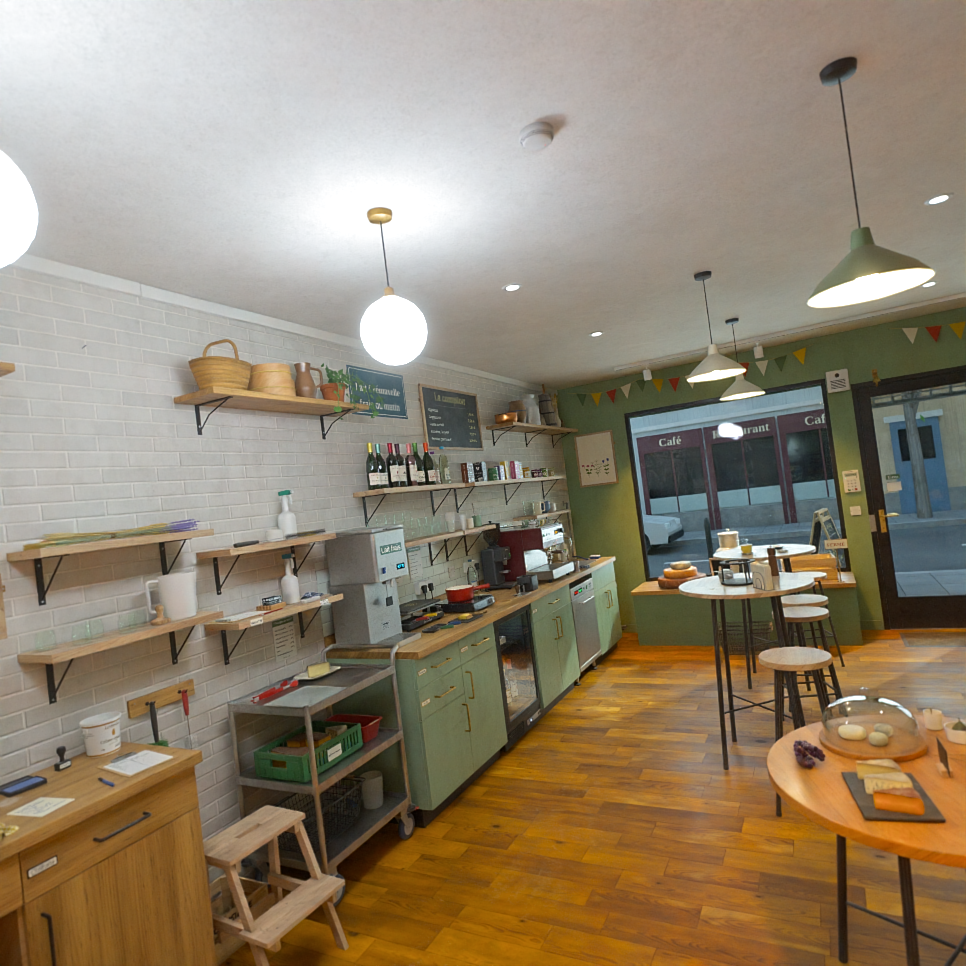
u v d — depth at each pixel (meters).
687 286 3.911
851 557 6.013
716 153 2.315
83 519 2.513
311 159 2.029
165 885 2.110
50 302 2.503
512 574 5.306
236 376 2.976
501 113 1.911
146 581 2.711
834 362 6.017
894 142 2.403
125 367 2.745
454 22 1.527
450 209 2.493
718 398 6.530
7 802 2.009
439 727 3.427
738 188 2.628
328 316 3.624
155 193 2.115
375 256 2.858
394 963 2.358
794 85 1.957
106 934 1.933
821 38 1.754
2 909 1.713
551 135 2.009
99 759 2.304
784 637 3.716
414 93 1.769
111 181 2.014
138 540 2.470
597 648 5.746
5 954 1.797
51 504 2.416
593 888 2.650
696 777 3.502
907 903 1.657
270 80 1.647
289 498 3.334
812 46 1.783
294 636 3.399
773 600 3.438
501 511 5.749
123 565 2.632
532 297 3.743
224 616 3.032
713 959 2.186
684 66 1.799
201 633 2.913
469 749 3.665
